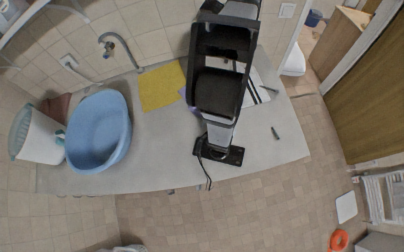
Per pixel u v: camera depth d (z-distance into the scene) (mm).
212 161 554
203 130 600
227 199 1293
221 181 1358
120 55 641
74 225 716
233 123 268
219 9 359
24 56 376
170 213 1265
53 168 563
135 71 745
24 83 496
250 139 576
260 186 1316
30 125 364
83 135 575
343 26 1057
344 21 1017
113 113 652
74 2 323
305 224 1132
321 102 1594
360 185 1182
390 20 509
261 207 1243
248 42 169
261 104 628
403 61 516
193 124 612
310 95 1636
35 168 559
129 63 707
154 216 1255
